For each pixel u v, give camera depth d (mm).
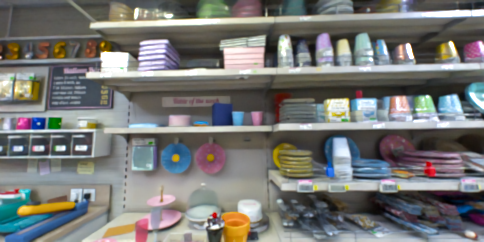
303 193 1089
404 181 774
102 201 1168
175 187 1117
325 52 852
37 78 1236
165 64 900
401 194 1000
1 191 1196
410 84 1026
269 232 856
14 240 728
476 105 819
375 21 883
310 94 1154
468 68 791
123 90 1079
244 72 820
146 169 1052
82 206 1013
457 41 1045
